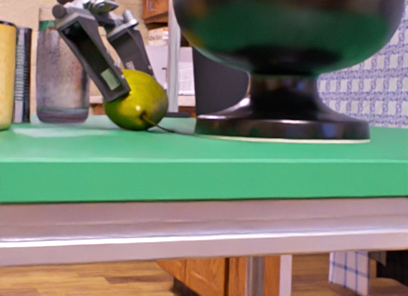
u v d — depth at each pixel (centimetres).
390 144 66.0
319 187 43.6
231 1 61.8
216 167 41.3
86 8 81.4
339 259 178.4
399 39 134.0
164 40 469.0
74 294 348.4
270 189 42.5
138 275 390.8
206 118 67.3
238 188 41.8
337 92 152.1
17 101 92.2
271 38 62.2
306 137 63.2
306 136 63.2
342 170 44.1
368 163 44.7
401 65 133.4
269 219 43.9
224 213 42.7
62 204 39.4
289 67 66.0
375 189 45.0
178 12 67.3
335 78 152.8
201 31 65.3
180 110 337.5
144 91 79.3
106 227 41.1
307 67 66.0
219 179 41.4
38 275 384.0
